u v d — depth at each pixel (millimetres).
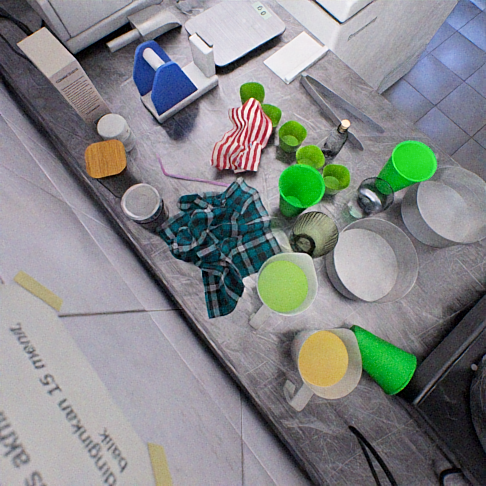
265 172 576
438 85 1674
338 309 513
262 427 428
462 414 416
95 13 586
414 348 499
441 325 510
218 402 328
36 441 104
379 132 599
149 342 275
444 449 439
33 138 475
